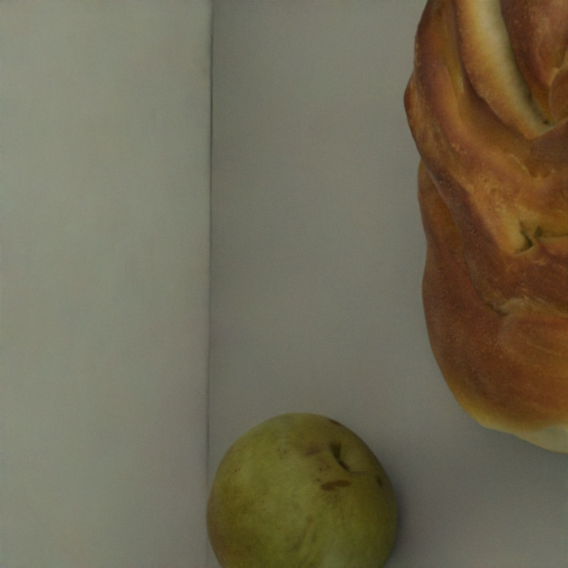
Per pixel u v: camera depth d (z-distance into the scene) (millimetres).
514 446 347
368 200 410
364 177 413
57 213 445
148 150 474
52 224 443
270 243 450
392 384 390
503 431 319
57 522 425
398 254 395
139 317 459
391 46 412
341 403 407
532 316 291
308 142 440
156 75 482
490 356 302
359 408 400
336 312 416
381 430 391
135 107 474
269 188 455
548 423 304
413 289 388
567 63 286
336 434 364
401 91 405
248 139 469
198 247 480
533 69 298
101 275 452
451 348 316
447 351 318
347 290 413
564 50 294
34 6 454
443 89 334
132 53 477
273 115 459
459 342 312
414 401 381
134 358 454
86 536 430
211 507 365
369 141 414
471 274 308
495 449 353
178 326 468
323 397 415
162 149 478
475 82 315
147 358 458
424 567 368
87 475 435
